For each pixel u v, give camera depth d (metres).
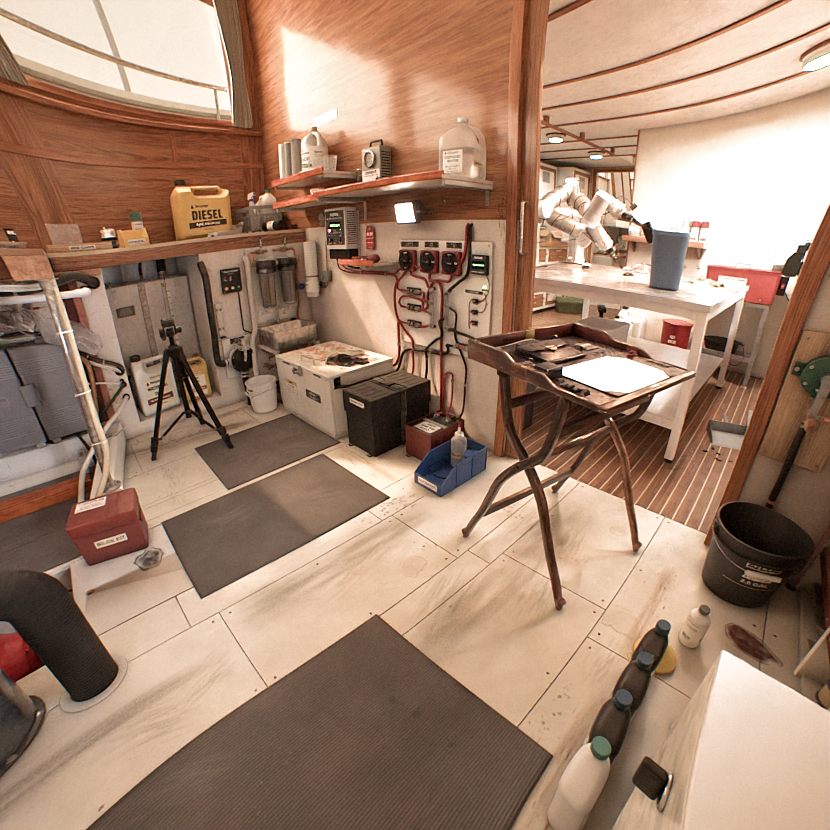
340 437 2.202
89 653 0.855
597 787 0.601
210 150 2.482
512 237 1.578
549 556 1.154
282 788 0.732
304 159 2.109
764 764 0.215
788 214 2.611
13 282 1.616
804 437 1.049
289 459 1.995
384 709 0.898
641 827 0.286
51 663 0.806
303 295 2.782
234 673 0.968
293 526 1.541
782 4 1.568
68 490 1.628
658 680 0.926
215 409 2.566
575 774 0.618
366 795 0.725
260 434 2.238
